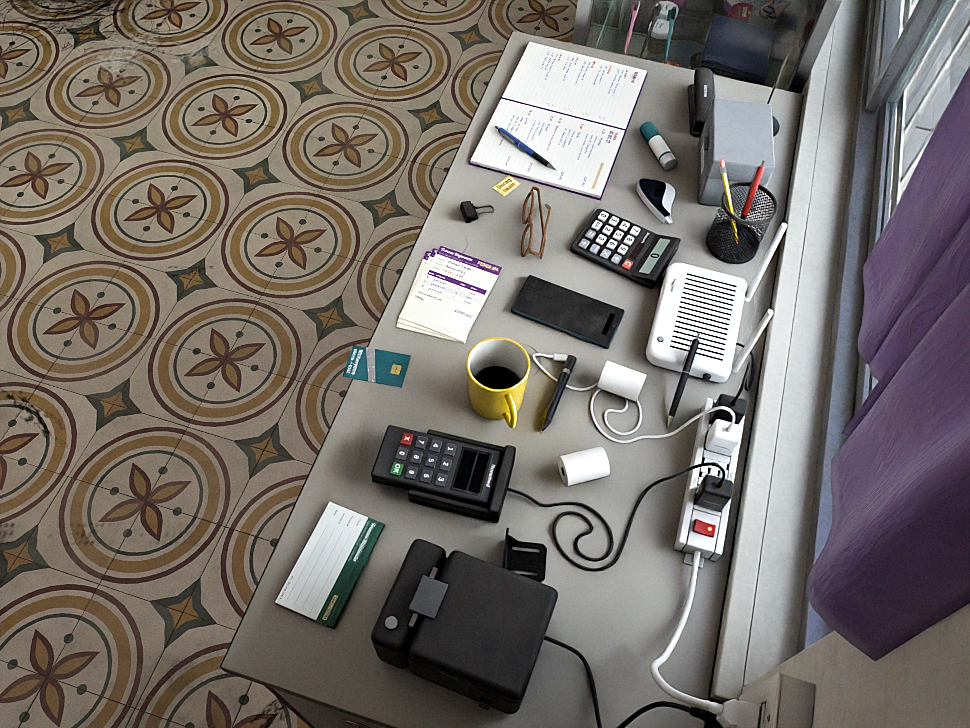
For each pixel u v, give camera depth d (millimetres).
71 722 1633
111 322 2126
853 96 1455
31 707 1645
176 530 1842
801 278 1241
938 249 614
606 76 1489
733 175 1279
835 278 1242
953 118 635
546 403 1144
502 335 1201
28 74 2604
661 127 1435
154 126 2498
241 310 2156
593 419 1130
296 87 2603
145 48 2681
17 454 1928
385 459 1055
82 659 1695
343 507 1051
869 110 1401
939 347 515
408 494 1040
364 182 2401
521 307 1216
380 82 2626
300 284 2204
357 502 1062
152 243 2264
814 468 1078
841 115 1429
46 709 1644
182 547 1822
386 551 1029
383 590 1004
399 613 884
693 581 1003
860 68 1490
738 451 1081
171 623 1737
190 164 2421
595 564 1027
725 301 1206
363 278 2220
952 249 599
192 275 2210
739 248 1250
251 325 2133
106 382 2034
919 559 500
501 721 930
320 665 957
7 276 2193
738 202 1277
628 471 1094
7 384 2024
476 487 1037
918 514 479
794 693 707
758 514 1043
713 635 986
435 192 2388
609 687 952
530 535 1045
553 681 954
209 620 1742
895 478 542
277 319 2144
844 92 1460
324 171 2419
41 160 2413
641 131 1410
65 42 2687
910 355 558
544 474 1089
